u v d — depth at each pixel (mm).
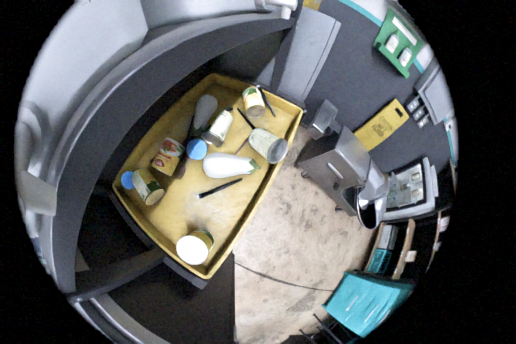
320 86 753
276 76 399
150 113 383
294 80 422
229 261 540
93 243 111
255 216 888
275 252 770
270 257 755
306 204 915
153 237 266
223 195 376
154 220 334
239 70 523
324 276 621
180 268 233
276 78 406
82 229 107
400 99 296
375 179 520
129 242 228
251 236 827
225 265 472
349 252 684
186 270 234
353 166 520
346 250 701
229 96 538
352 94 610
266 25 121
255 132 383
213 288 259
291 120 492
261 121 484
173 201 363
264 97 475
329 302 422
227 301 214
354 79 516
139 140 393
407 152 421
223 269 424
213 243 311
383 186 458
